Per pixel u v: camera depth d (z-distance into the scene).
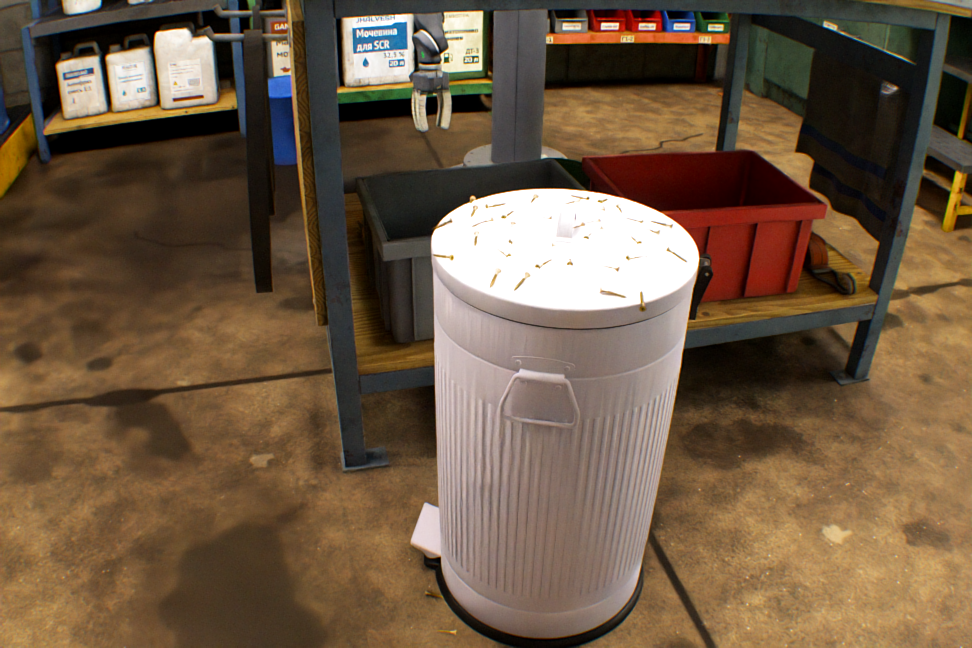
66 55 2.727
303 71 1.046
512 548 0.993
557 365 0.835
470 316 0.857
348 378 1.305
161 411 1.528
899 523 1.273
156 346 1.728
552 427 0.878
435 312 0.945
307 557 1.222
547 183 1.585
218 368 1.662
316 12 1.000
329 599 1.151
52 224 2.302
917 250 2.228
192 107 2.887
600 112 3.277
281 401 1.571
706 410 1.565
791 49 3.288
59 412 1.507
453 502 1.037
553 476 0.917
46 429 1.458
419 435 1.492
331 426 1.508
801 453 1.447
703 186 1.673
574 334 0.815
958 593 1.119
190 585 1.155
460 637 1.099
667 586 1.181
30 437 1.432
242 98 2.891
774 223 1.430
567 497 0.933
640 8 1.108
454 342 0.902
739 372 1.678
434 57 2.109
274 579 1.179
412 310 1.329
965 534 1.234
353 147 2.857
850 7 1.184
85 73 2.754
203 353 1.710
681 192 1.669
